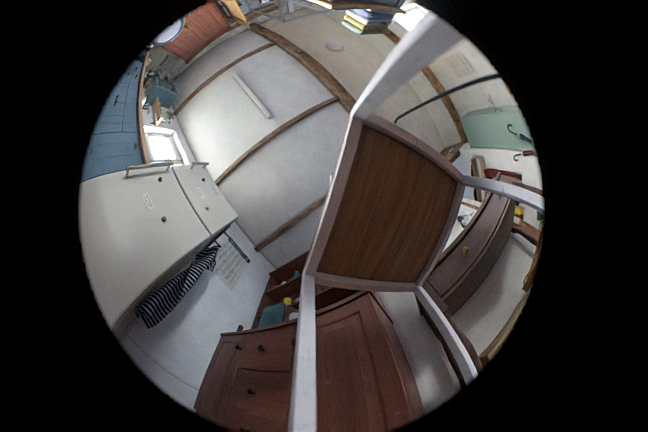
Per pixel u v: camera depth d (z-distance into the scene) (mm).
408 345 395
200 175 814
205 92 1372
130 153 265
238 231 1798
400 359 232
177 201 540
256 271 1643
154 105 764
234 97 1491
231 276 1246
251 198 1825
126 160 239
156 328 277
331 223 260
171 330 376
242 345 515
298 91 1586
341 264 311
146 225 313
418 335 407
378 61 1377
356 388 160
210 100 1433
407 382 124
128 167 222
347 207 276
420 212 277
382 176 258
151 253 292
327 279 296
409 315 554
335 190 244
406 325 512
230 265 1328
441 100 1248
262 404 140
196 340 489
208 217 721
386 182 261
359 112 187
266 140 1640
